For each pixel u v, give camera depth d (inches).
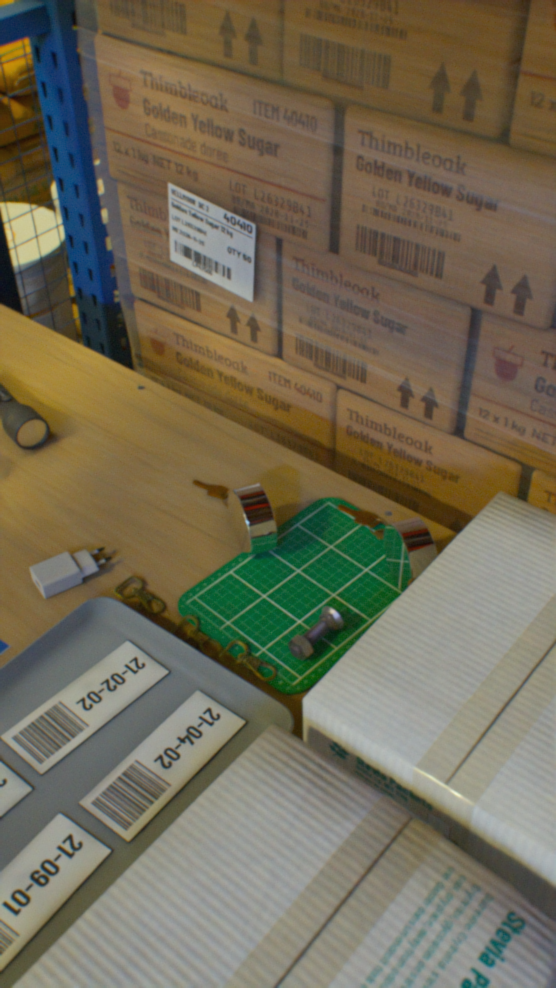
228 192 56.42
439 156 47.50
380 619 33.88
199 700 39.25
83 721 38.69
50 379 55.01
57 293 95.53
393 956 25.96
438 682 31.97
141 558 45.13
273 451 50.30
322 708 31.36
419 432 57.49
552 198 45.35
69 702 39.33
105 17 55.53
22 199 116.99
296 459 49.82
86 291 75.73
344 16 47.13
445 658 32.65
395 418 58.15
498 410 53.55
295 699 39.45
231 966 25.86
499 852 29.33
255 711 38.78
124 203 62.81
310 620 42.09
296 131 51.56
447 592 34.69
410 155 48.35
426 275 51.25
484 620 33.77
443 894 27.08
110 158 60.81
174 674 40.30
